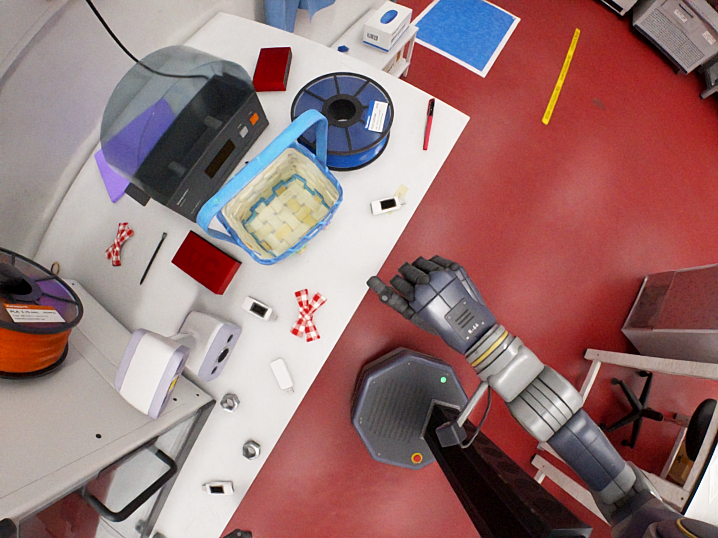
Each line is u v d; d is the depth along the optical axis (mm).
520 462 1353
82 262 486
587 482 257
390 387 1126
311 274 520
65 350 269
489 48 1708
